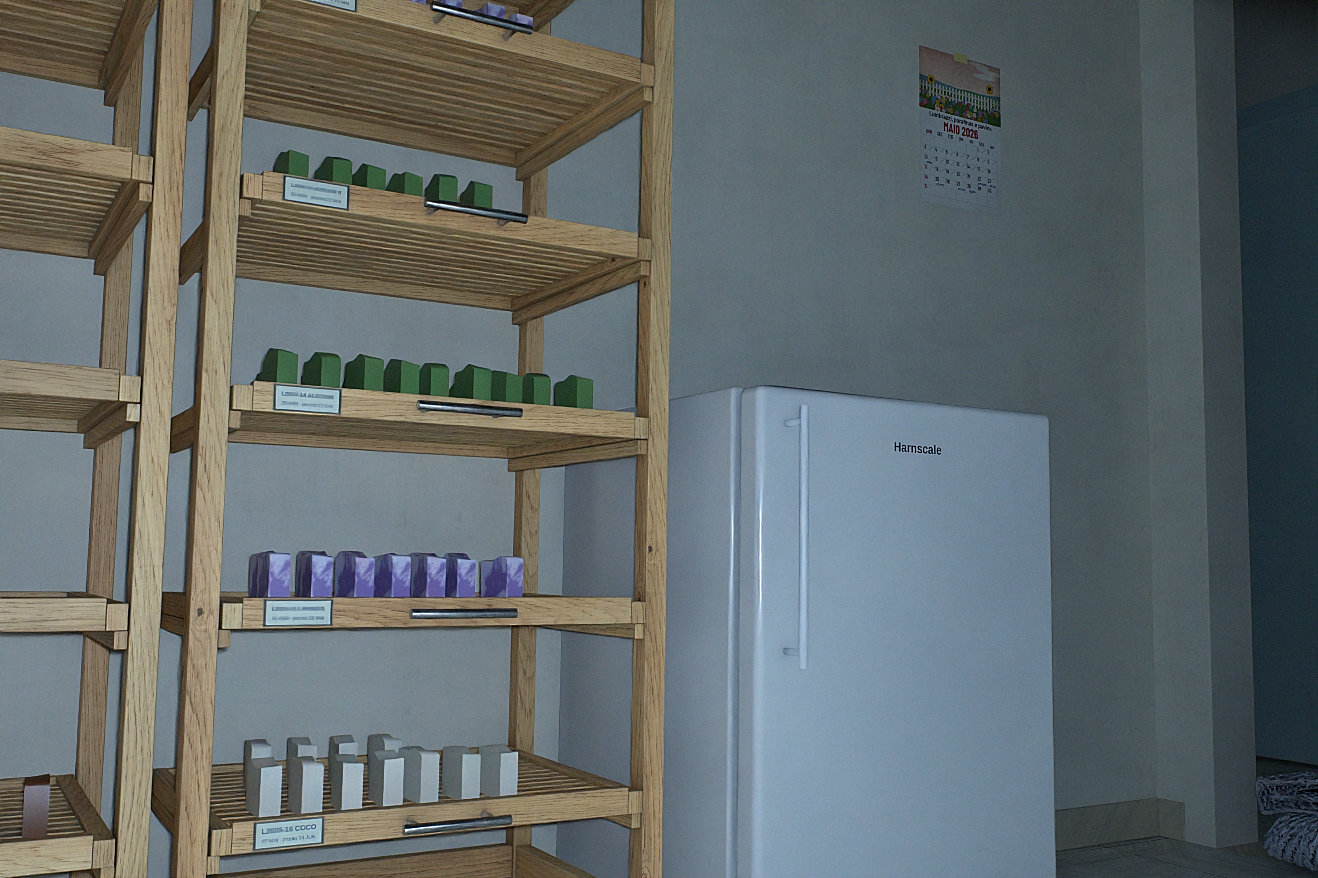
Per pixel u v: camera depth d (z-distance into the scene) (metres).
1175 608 2.854
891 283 2.572
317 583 1.509
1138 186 2.995
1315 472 3.940
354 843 1.927
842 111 2.539
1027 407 2.747
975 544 1.807
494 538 2.083
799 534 1.604
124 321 1.762
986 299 2.707
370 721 1.954
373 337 2.002
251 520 1.884
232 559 1.866
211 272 1.425
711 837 1.666
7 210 1.578
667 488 1.713
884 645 1.707
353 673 1.946
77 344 1.780
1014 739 1.818
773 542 1.626
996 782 1.794
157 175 1.403
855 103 2.559
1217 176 2.910
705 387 2.319
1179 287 2.898
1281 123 4.115
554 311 1.986
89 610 1.330
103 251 1.677
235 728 1.850
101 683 1.712
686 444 1.783
